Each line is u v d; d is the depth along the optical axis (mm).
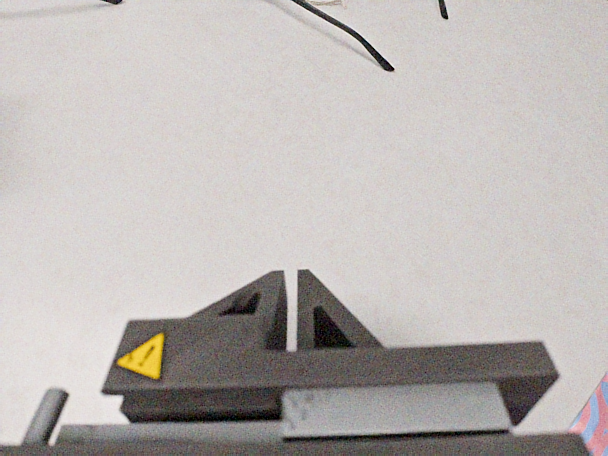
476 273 249
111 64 275
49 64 269
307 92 284
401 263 246
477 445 59
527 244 260
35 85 262
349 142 273
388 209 258
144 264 229
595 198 279
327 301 115
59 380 203
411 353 72
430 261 248
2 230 226
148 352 76
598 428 221
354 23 313
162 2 299
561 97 310
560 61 324
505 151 284
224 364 73
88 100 262
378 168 268
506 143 287
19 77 263
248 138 265
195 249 235
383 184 264
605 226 272
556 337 240
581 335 242
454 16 328
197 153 257
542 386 70
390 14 321
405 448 60
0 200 232
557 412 224
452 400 67
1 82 260
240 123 269
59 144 249
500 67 313
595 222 272
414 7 327
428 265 247
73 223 232
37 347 207
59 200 236
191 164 254
